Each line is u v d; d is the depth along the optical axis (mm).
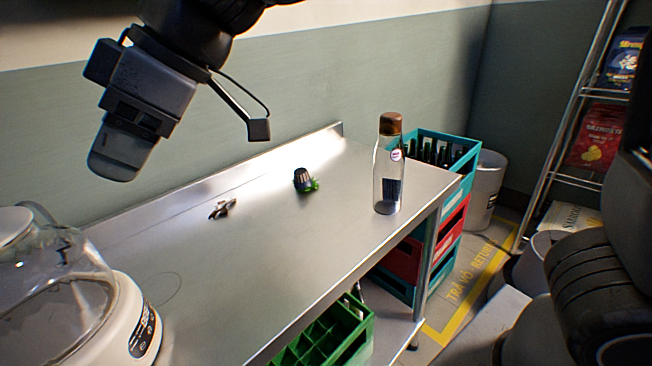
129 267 545
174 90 229
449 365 381
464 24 1392
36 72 461
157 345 393
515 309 442
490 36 1584
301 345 1029
